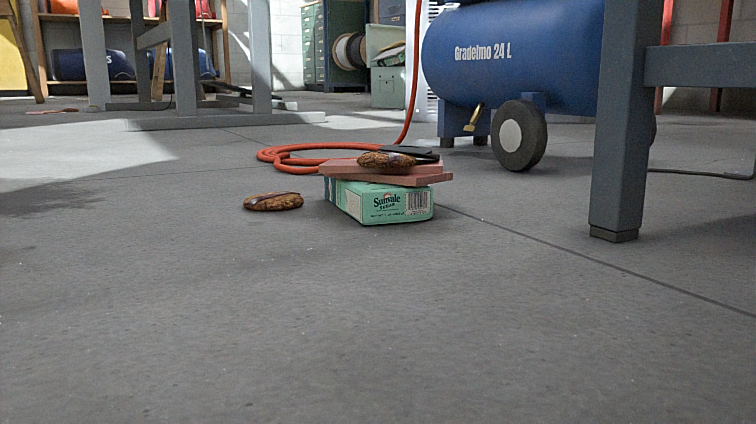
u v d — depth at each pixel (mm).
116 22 5387
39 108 3184
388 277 502
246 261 548
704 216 711
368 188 673
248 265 536
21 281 497
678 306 437
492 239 616
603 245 593
